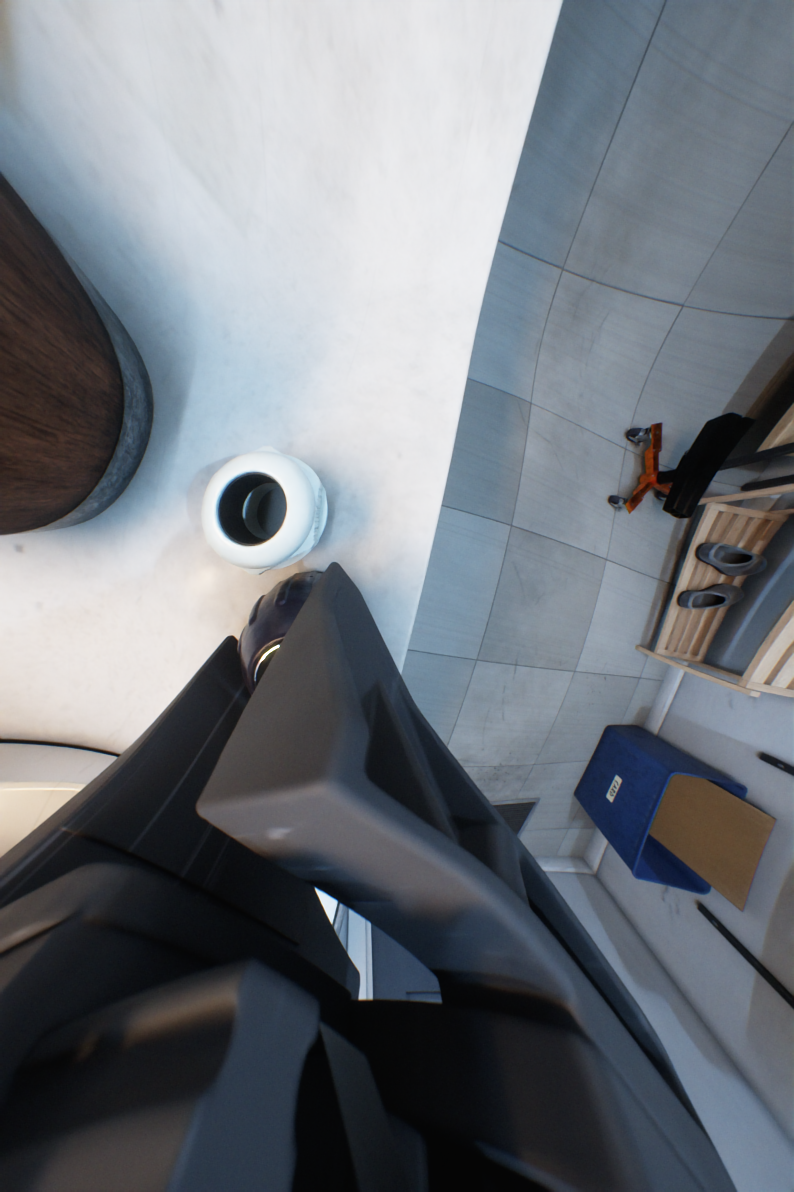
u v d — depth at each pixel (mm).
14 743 133
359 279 113
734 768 1077
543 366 968
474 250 116
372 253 111
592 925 1260
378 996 953
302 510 85
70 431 76
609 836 1150
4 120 100
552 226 889
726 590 1054
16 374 65
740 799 1029
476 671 1160
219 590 133
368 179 108
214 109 102
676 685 1260
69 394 73
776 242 988
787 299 1026
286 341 115
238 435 121
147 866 61
